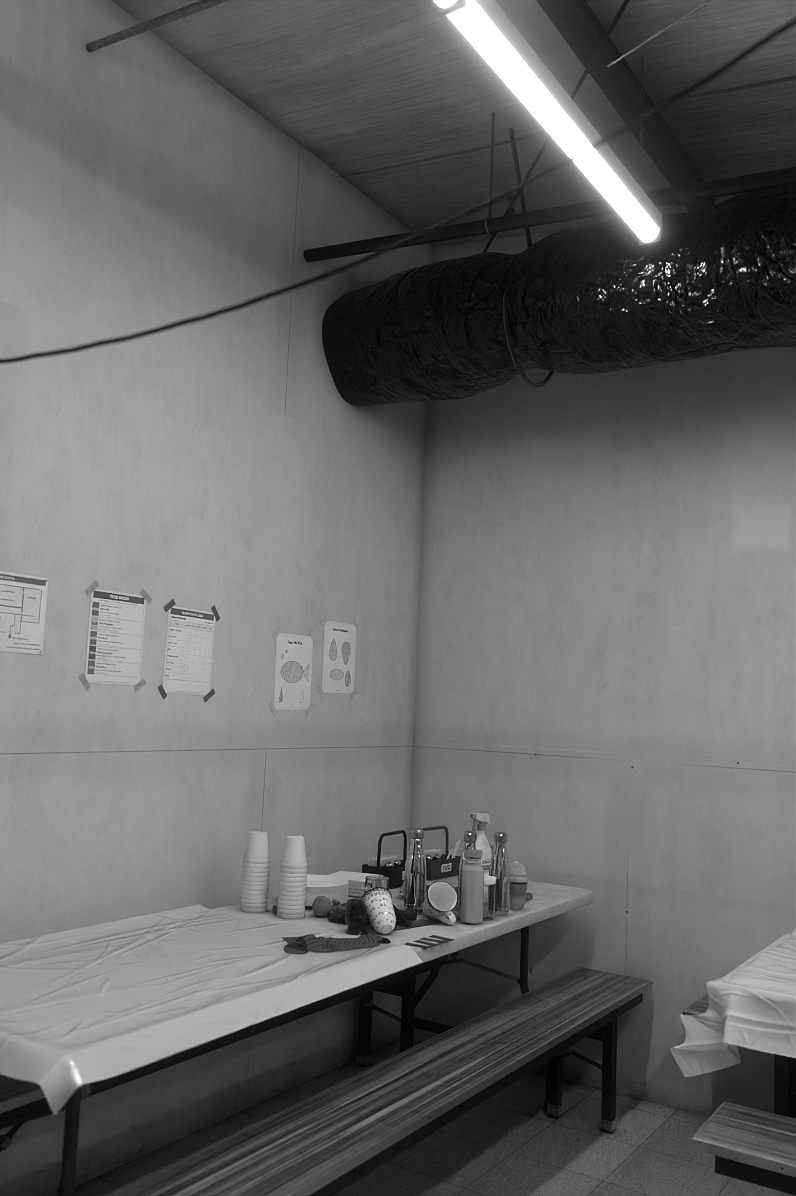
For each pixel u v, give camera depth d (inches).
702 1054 100.72
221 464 136.32
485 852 147.59
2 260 108.73
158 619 126.10
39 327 112.47
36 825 110.44
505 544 169.05
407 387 152.35
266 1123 90.72
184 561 130.10
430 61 127.12
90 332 118.40
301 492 150.53
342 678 157.79
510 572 167.93
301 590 149.92
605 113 135.72
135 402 123.89
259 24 123.07
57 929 112.36
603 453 161.29
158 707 125.72
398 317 146.20
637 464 157.94
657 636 152.99
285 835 145.39
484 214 167.51
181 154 131.57
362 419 164.23
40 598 111.55
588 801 155.93
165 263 128.69
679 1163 125.80
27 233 111.48
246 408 140.81
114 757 119.71
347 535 159.94
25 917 108.97
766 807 141.60
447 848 159.28
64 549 114.50
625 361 134.36
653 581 154.33
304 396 151.73
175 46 130.30
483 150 147.39
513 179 154.90
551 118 98.44
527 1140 130.62
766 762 142.27
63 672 113.94
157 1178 79.53
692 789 147.48
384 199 166.90
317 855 151.44
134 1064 73.64
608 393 162.02
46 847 111.44
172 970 95.51
